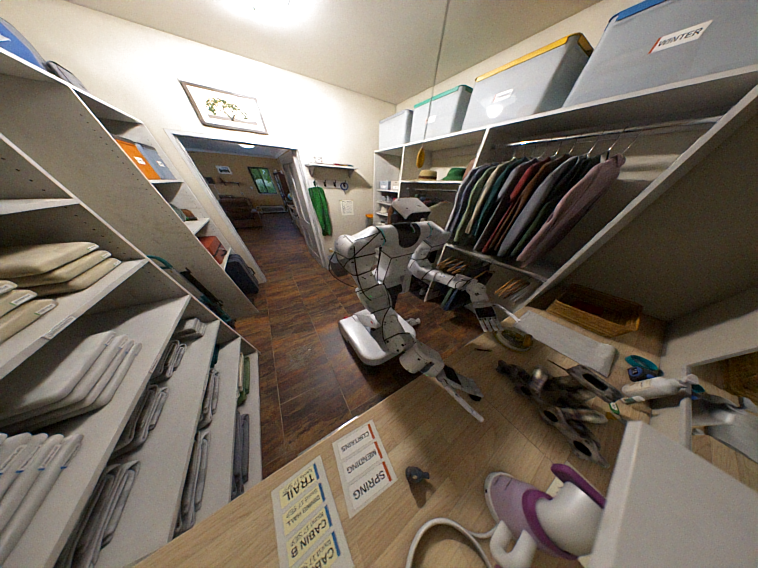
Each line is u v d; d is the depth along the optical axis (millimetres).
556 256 1269
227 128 1433
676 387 523
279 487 397
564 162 780
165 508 459
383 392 1249
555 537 267
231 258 1915
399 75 1405
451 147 1560
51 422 413
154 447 561
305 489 395
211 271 1445
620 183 935
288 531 347
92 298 484
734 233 748
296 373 1349
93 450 384
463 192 1175
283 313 1949
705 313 815
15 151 462
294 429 1045
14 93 684
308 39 1085
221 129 1428
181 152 1401
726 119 457
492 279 1750
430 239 775
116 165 901
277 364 1409
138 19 995
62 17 923
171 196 1513
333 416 1110
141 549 407
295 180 2227
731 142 691
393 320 629
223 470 679
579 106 734
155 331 682
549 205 849
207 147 5242
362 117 1846
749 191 696
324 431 1042
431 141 1379
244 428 964
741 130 670
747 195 702
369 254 572
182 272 1248
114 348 528
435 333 1768
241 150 5540
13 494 299
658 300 972
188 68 1189
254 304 2041
